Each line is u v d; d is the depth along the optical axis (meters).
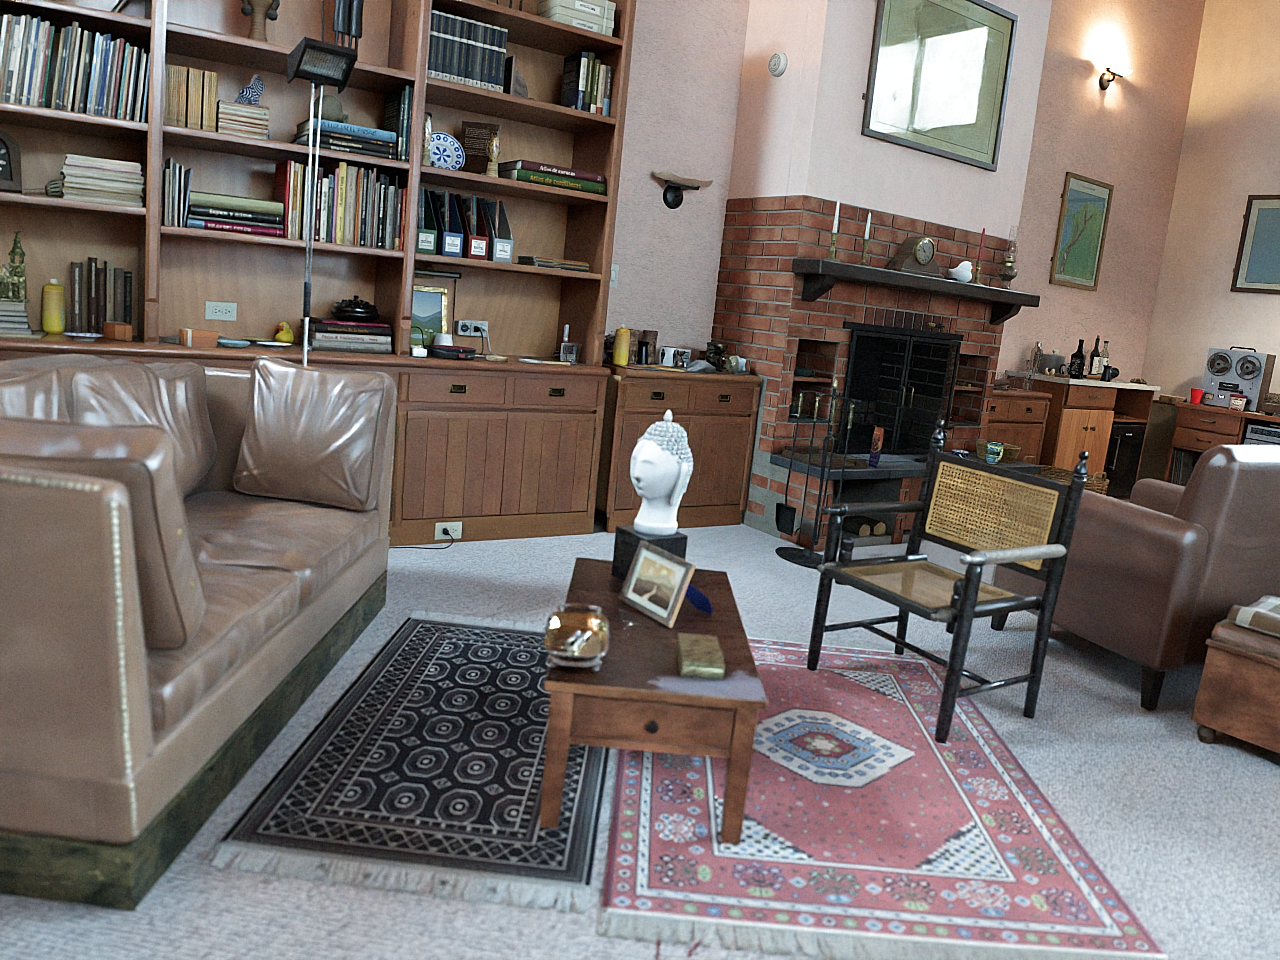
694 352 4.904
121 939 1.411
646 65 4.385
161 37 2.938
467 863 1.711
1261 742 2.444
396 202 3.516
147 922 1.457
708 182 4.573
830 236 4.466
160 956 1.387
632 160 4.454
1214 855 1.986
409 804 1.886
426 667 2.574
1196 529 2.676
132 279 3.382
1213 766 2.438
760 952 1.556
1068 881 1.836
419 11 3.391
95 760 1.414
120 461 1.418
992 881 1.816
